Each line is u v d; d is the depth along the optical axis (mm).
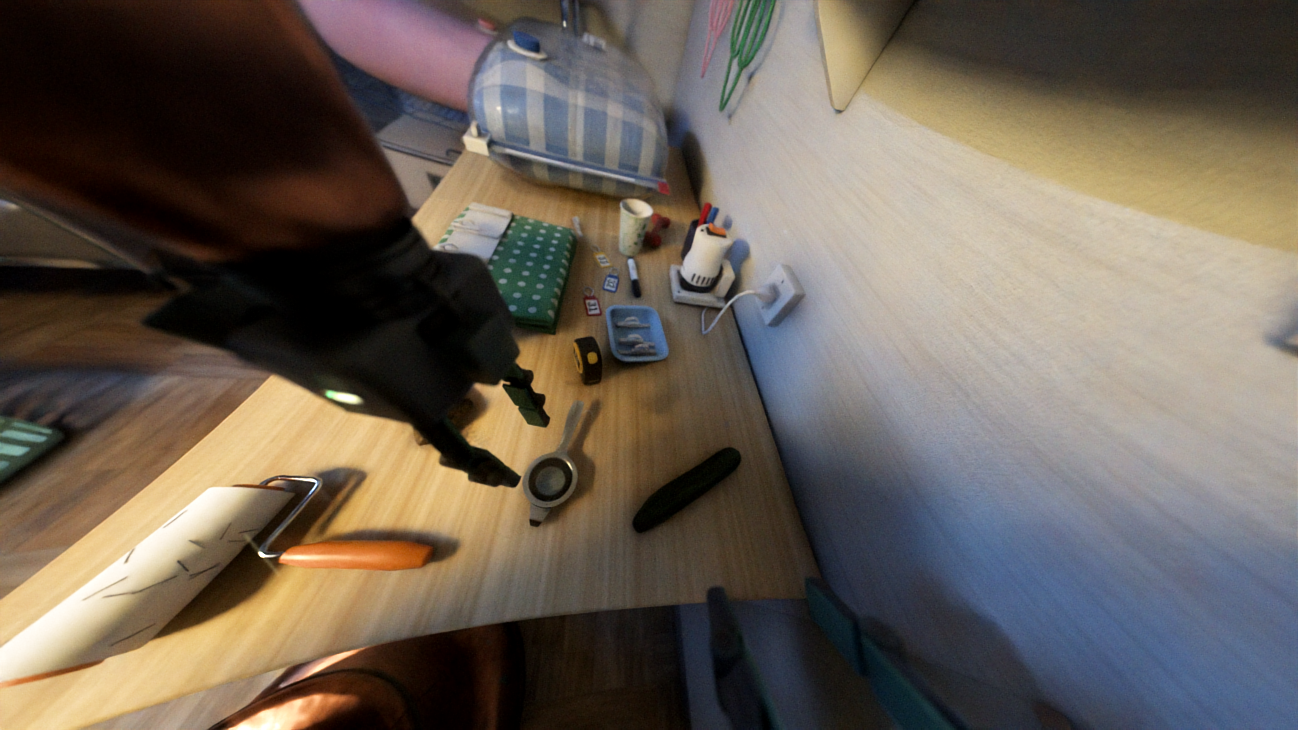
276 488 310
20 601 282
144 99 80
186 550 269
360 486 342
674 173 1096
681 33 1386
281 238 100
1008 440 251
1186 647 203
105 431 947
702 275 608
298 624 283
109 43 75
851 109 430
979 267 276
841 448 385
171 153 85
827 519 399
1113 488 216
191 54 80
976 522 265
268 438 355
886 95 384
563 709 774
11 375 998
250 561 300
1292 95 199
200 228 93
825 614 177
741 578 366
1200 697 203
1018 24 290
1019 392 248
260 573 297
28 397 973
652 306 630
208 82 82
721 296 667
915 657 305
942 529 285
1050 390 236
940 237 305
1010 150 274
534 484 373
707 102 1023
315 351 118
